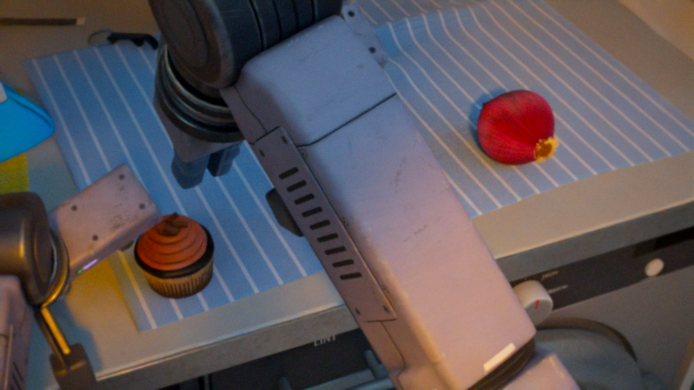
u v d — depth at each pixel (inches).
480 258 17.43
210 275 31.48
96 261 27.89
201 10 16.29
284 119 16.69
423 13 43.62
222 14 16.23
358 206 16.67
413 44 42.86
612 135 38.38
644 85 41.04
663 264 40.39
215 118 19.94
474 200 35.18
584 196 35.62
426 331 16.82
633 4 50.00
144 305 30.91
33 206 22.52
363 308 18.11
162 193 35.01
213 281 31.79
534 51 42.82
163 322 30.40
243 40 16.60
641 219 34.94
